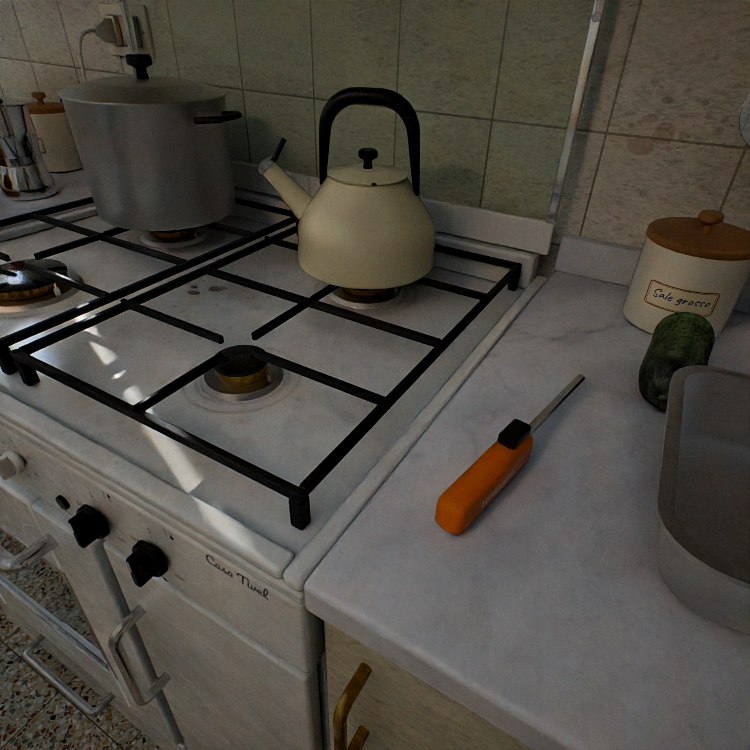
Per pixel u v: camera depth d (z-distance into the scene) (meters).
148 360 0.584
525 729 0.281
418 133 0.611
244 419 0.506
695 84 0.596
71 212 0.936
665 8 0.579
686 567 0.310
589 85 0.647
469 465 0.427
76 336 0.622
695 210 0.653
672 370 0.465
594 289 0.708
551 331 0.611
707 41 0.574
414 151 0.620
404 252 0.628
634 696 0.286
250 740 0.591
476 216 0.754
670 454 0.356
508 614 0.322
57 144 1.071
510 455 0.396
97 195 0.778
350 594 0.330
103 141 0.714
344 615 0.325
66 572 0.621
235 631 0.456
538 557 0.357
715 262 0.540
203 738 0.706
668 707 0.283
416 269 0.653
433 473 0.418
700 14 0.567
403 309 0.700
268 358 0.521
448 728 0.362
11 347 0.598
